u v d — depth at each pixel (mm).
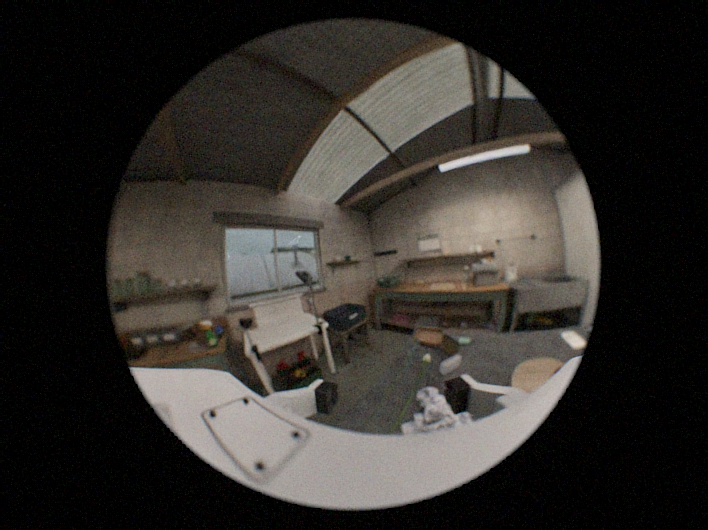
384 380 405
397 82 419
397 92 524
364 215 2966
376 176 1826
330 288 2039
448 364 339
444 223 1886
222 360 518
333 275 2113
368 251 2929
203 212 765
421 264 2273
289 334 1049
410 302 2472
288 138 855
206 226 808
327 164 1383
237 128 491
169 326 385
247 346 760
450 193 1709
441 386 289
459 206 1645
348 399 874
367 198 2429
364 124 856
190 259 675
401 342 1788
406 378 388
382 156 1429
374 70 232
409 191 2252
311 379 1100
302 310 1590
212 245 870
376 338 2052
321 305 1875
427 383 320
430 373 374
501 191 1056
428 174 1920
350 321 1671
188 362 305
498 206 1157
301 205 1751
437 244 2018
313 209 1913
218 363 692
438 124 855
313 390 51
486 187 1230
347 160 1401
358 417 243
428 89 435
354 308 2063
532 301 606
